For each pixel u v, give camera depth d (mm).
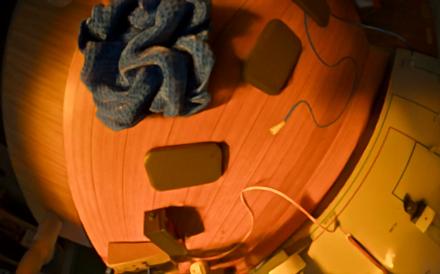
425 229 58
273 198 313
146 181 144
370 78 269
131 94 79
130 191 136
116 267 104
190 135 151
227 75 140
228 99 154
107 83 69
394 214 124
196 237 248
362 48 238
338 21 163
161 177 140
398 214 118
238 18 109
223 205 237
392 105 161
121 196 130
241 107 167
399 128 148
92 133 83
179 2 52
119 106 79
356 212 180
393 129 158
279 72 152
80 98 60
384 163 164
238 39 123
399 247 91
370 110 266
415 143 118
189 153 146
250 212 287
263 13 115
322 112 256
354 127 298
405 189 120
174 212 189
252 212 298
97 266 529
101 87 63
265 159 233
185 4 57
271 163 246
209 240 277
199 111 144
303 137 259
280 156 250
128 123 87
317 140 293
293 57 150
